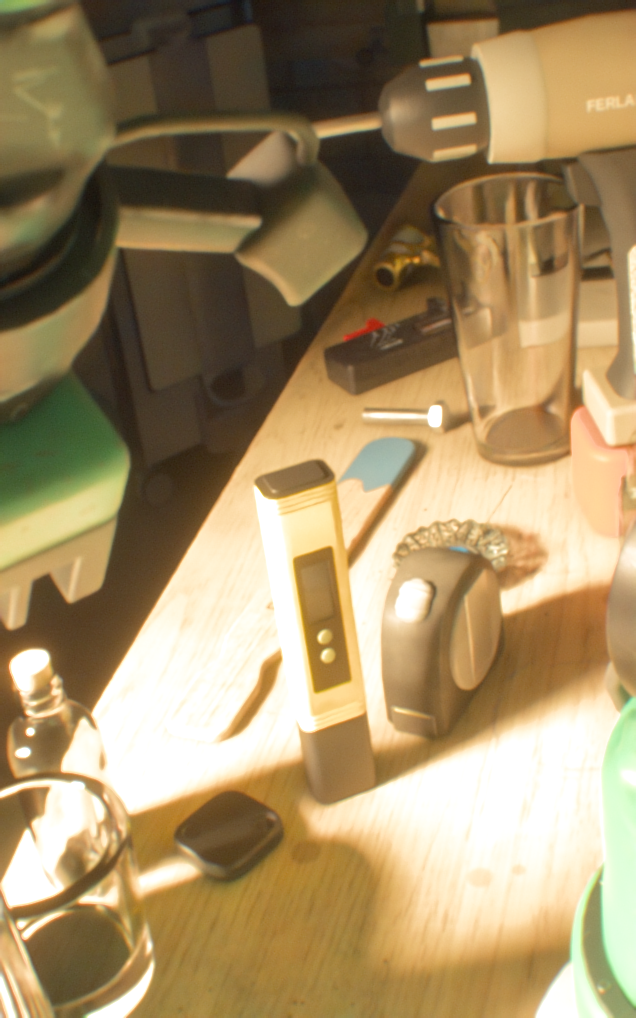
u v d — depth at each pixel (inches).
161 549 102.19
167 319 98.02
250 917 21.33
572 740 23.78
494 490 31.37
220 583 29.69
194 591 29.57
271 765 24.38
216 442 105.57
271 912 21.36
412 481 32.25
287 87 150.09
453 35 62.83
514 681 25.41
